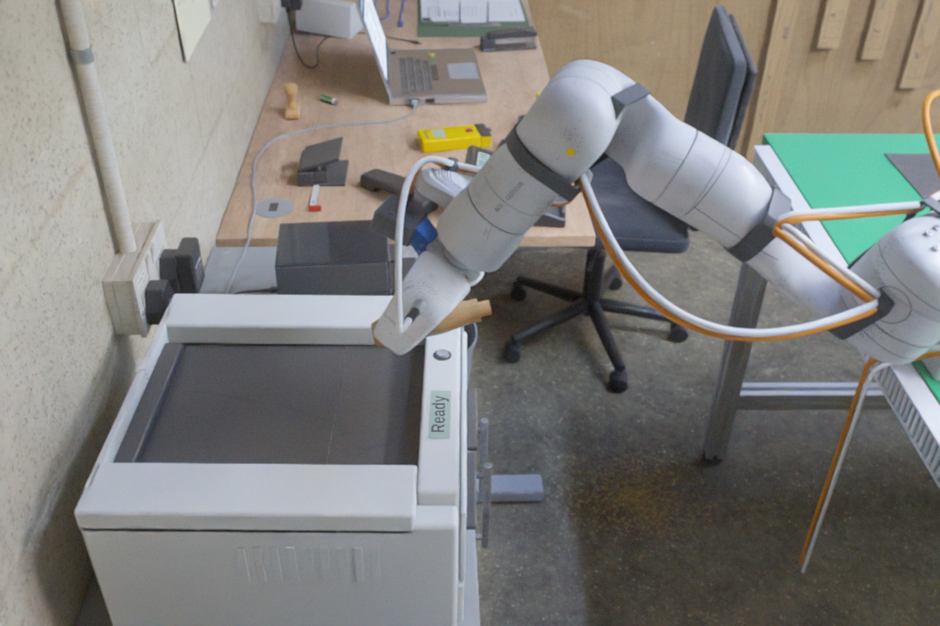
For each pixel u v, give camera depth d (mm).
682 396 2461
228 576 901
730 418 2164
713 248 3081
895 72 3158
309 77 2302
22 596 881
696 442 2317
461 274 881
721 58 2095
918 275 718
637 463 2254
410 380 1054
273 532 864
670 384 2501
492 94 2226
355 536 867
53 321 959
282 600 922
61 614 972
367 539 869
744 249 764
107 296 1110
